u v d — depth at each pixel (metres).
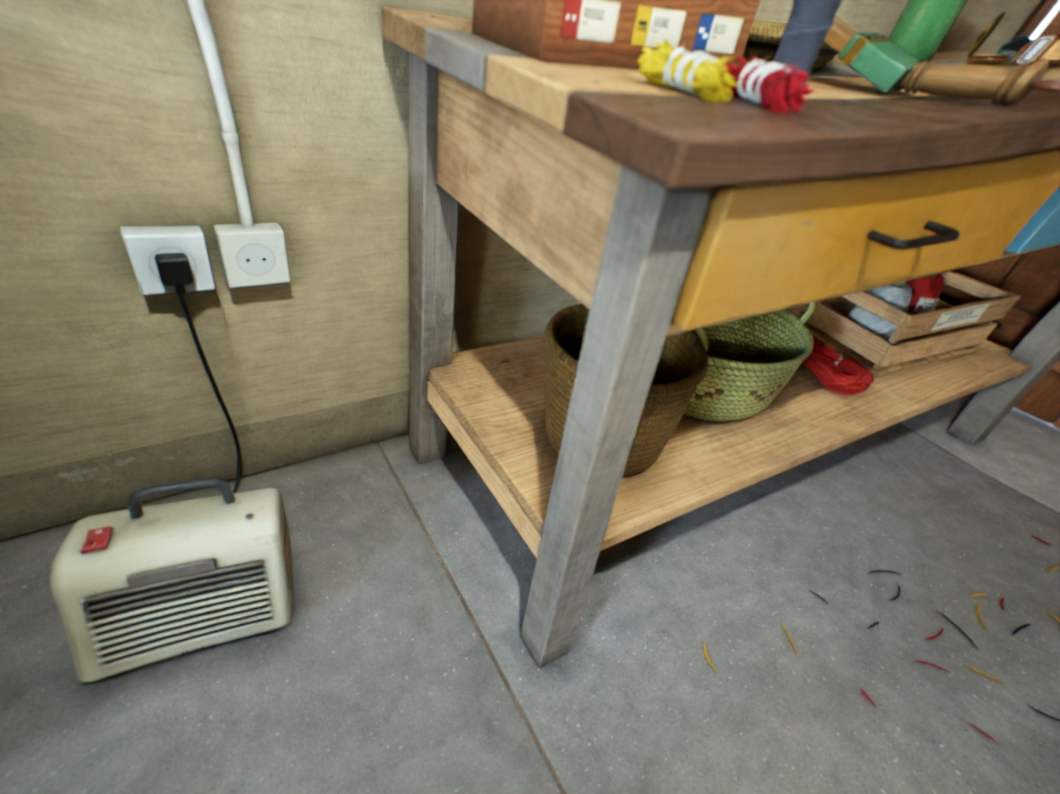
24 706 0.802
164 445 1.000
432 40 0.686
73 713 0.793
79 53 0.708
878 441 1.518
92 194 0.770
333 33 0.800
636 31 0.652
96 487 0.985
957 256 0.802
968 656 1.043
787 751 0.859
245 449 1.085
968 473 1.462
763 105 0.556
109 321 0.855
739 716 0.884
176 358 0.928
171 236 0.800
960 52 1.473
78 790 0.742
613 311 0.554
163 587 0.755
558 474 0.712
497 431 0.954
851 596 1.098
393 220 0.985
